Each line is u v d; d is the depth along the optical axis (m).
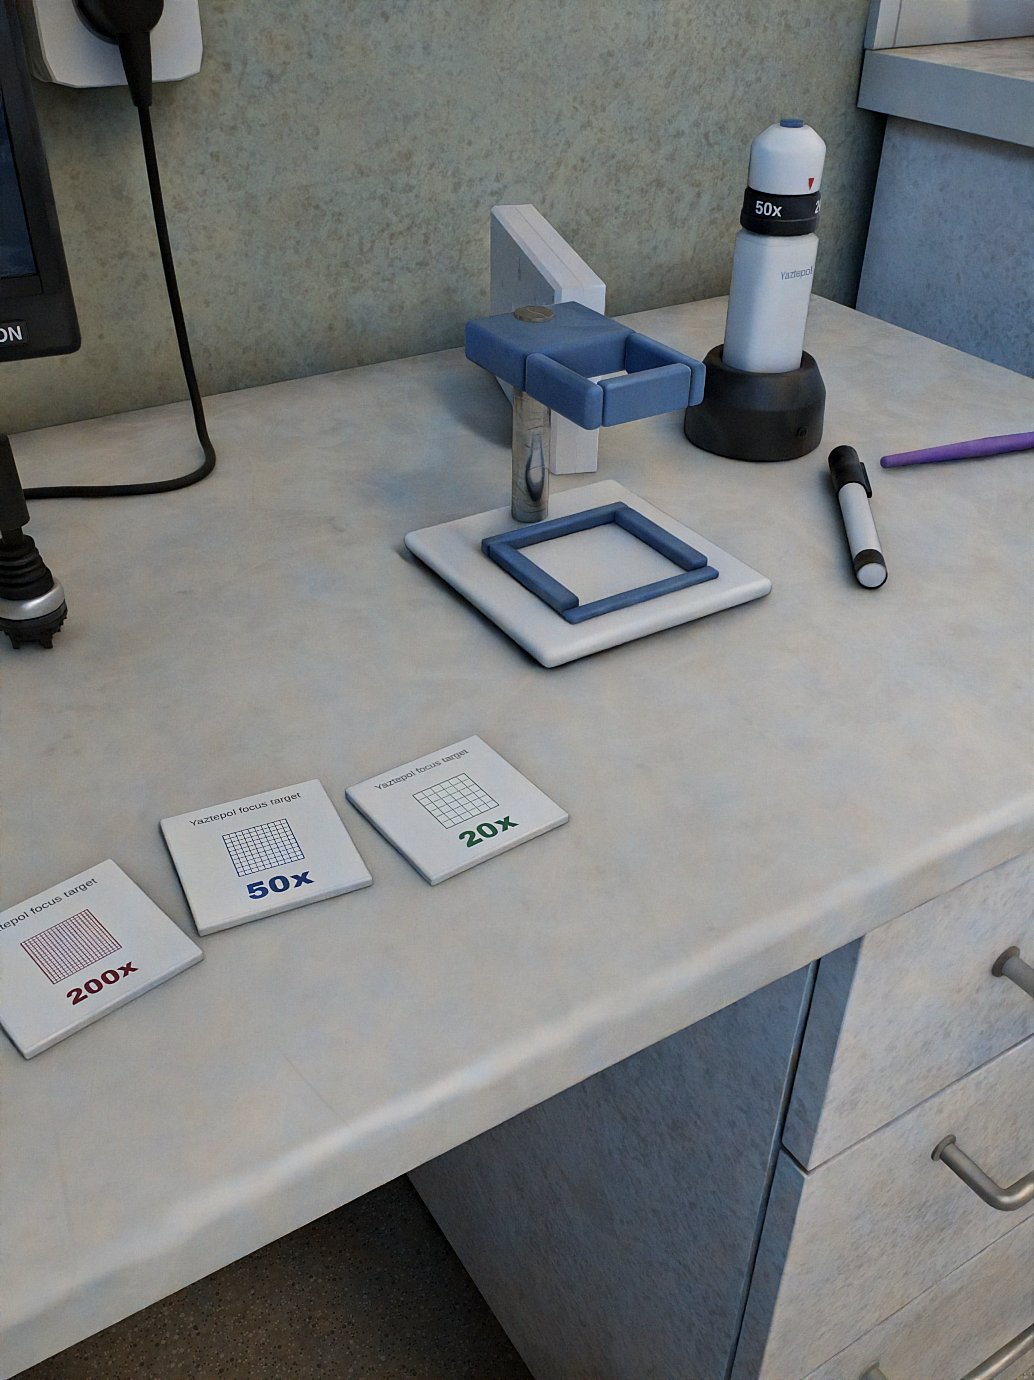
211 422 0.736
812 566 0.603
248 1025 0.369
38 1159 0.331
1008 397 0.787
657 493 0.666
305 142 0.727
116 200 0.687
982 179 0.879
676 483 0.677
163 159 0.690
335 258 0.771
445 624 0.554
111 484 0.665
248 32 0.681
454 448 0.710
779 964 0.416
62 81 0.611
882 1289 0.676
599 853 0.432
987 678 0.525
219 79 0.685
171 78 0.637
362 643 0.541
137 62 0.605
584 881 0.421
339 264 0.775
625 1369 0.789
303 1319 1.053
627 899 0.414
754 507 0.654
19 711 0.496
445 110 0.763
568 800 0.456
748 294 0.672
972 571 0.601
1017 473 0.694
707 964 0.395
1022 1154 0.691
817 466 0.698
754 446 0.695
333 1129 0.340
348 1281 1.081
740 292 0.677
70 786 0.458
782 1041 0.525
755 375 0.683
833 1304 0.645
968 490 0.675
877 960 0.476
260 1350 1.032
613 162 0.843
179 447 0.706
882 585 0.589
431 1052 0.361
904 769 0.474
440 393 0.778
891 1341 0.733
